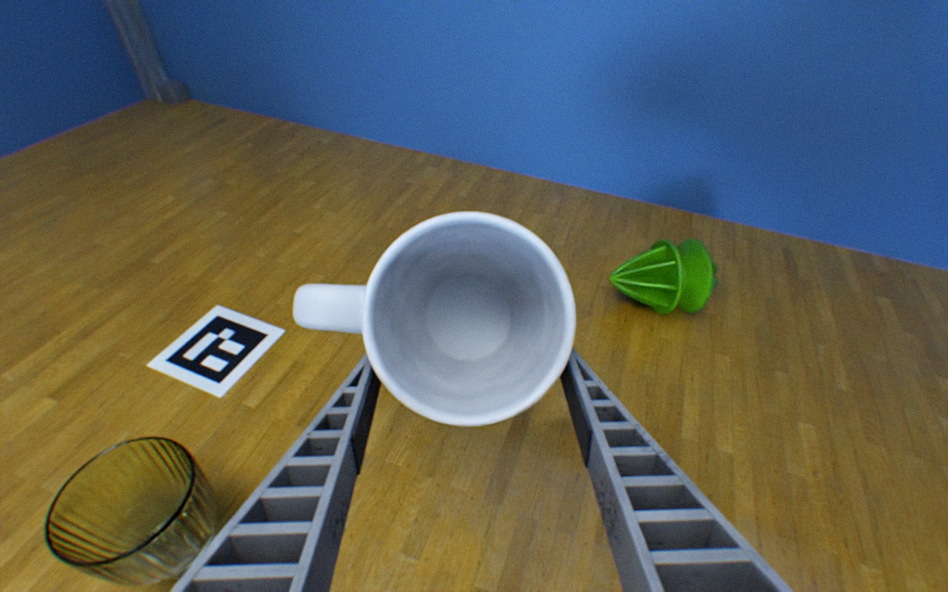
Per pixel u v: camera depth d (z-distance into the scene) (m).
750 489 0.418
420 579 0.354
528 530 0.383
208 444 0.424
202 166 0.778
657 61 0.630
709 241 0.693
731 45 0.590
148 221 0.661
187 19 0.850
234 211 0.689
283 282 0.584
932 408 0.493
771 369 0.520
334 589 0.346
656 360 0.522
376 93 0.811
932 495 0.423
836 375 0.519
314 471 0.143
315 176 0.773
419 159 0.833
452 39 0.707
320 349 0.509
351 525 0.379
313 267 0.607
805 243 0.702
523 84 0.712
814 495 0.417
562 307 0.185
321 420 0.160
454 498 0.399
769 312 0.588
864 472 0.436
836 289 0.627
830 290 0.625
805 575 0.369
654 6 0.592
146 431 0.430
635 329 0.555
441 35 0.709
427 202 0.732
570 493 0.407
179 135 0.853
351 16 0.739
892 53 0.541
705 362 0.523
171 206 0.690
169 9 0.849
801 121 0.616
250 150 0.826
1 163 0.753
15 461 0.404
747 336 0.556
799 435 0.461
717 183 0.706
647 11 0.598
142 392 0.459
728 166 0.684
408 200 0.734
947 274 0.664
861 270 0.660
